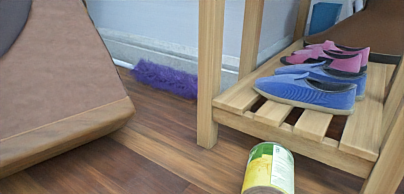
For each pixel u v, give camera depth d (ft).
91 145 1.704
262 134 1.414
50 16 1.495
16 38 1.323
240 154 1.659
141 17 2.761
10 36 1.309
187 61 2.545
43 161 1.556
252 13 1.735
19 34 1.340
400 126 0.994
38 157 1.354
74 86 1.414
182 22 2.468
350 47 2.049
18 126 1.215
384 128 1.538
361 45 2.180
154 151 1.665
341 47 2.087
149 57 2.846
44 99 1.312
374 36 2.112
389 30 2.048
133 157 1.608
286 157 1.305
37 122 1.264
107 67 1.565
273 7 2.401
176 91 2.366
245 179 1.237
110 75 1.558
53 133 1.283
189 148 1.701
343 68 1.785
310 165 1.581
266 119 1.340
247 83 1.725
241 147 1.724
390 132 1.027
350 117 1.356
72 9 1.594
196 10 2.324
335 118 2.093
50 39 1.438
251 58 1.870
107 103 1.495
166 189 1.384
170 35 2.620
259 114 1.361
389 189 1.111
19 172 1.469
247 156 1.643
